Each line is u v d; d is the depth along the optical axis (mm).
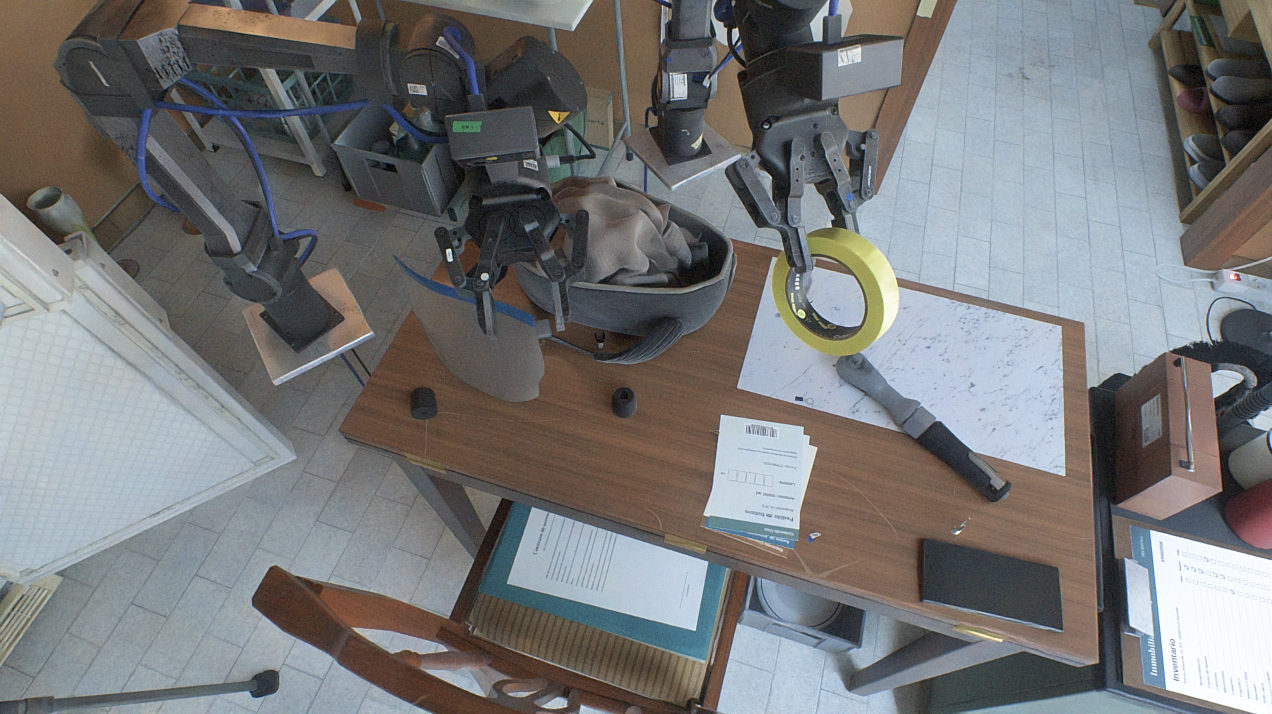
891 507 769
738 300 926
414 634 813
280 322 842
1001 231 2008
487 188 553
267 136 2097
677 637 962
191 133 2129
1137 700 783
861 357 819
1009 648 785
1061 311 1850
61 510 1200
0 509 1121
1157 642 807
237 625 1405
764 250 974
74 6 1694
